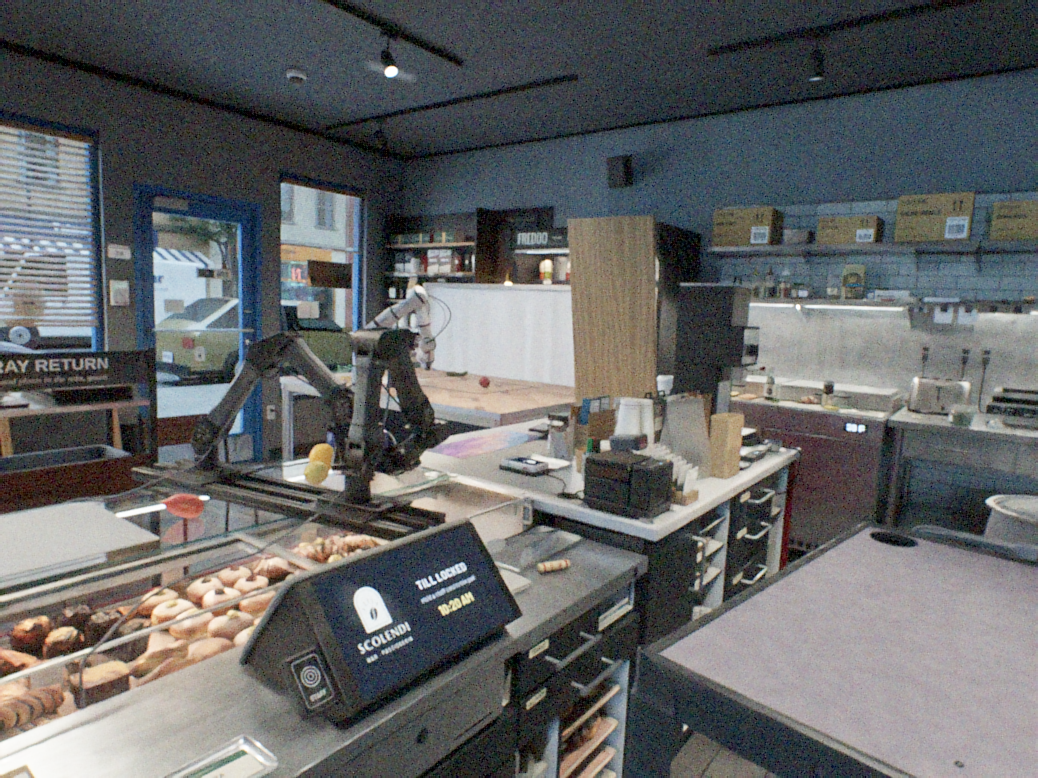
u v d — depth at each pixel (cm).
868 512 346.7
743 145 446.6
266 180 531.9
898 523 388.7
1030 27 304.1
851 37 323.1
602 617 151.3
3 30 361.5
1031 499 252.9
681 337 267.4
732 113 449.5
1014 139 358.9
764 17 305.9
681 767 202.3
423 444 167.3
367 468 148.8
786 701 58.2
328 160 576.4
